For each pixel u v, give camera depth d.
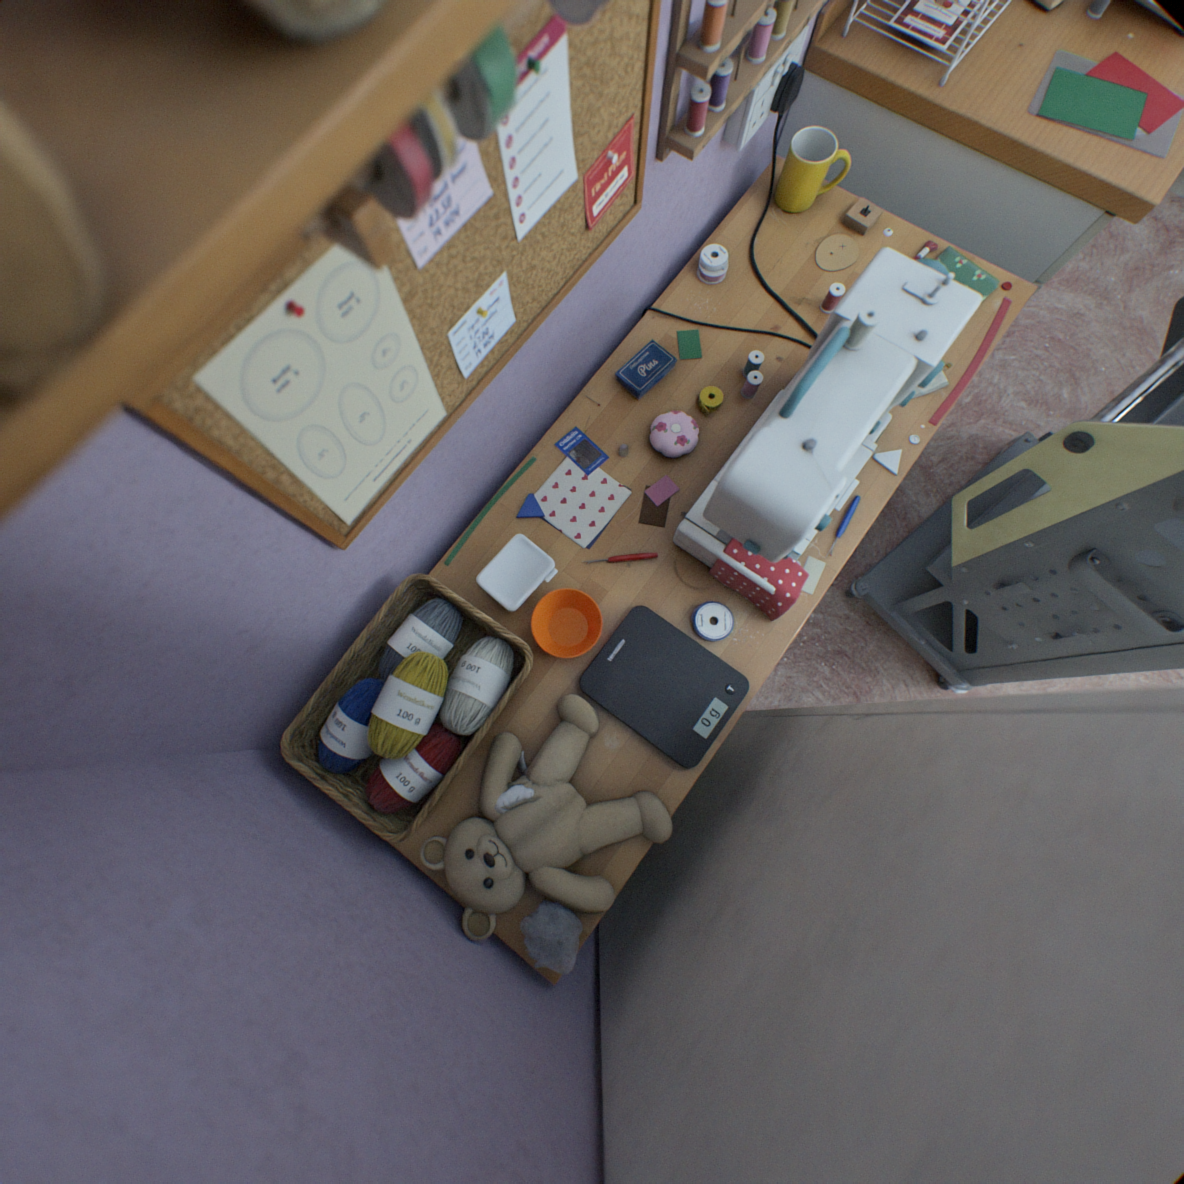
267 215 0.190
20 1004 0.342
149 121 0.190
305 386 0.484
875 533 1.664
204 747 0.722
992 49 0.929
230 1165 0.341
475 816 0.820
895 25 0.922
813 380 0.602
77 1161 0.295
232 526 0.529
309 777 0.761
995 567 1.102
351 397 0.539
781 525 0.630
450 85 0.314
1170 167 0.865
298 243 0.397
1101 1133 0.220
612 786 0.822
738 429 0.940
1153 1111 0.210
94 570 0.439
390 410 0.601
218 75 0.194
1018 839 0.344
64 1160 0.291
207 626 0.586
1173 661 0.938
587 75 0.544
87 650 0.480
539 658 0.868
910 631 1.470
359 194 0.292
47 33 0.202
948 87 0.916
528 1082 0.588
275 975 0.487
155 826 0.551
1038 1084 0.251
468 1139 0.474
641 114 0.653
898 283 0.672
